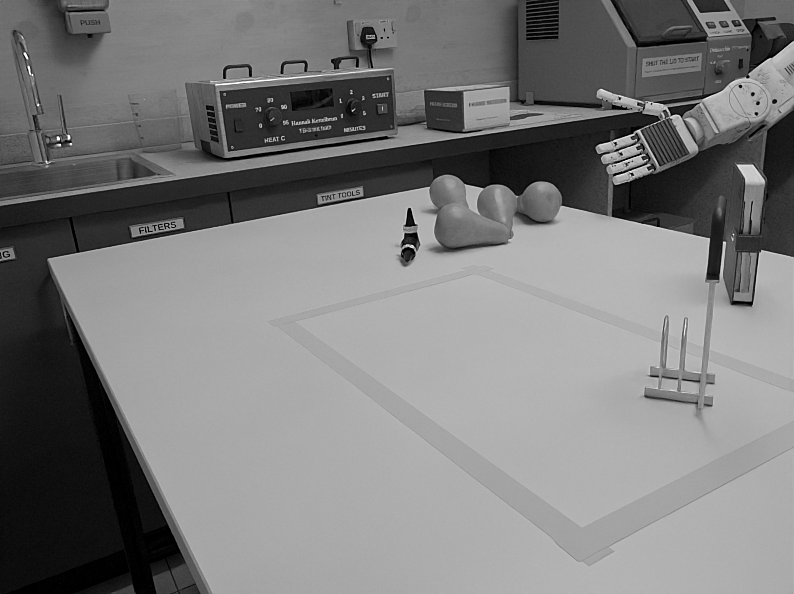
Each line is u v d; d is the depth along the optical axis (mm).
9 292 1268
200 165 1500
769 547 426
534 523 460
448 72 2293
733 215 806
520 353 706
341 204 1420
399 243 1118
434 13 2216
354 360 715
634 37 2103
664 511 463
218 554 451
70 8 1636
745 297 781
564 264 965
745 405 583
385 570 428
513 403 611
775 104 1186
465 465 527
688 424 561
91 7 1656
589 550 433
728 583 400
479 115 1725
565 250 1026
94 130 1794
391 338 762
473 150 1674
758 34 2387
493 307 830
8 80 1689
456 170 2417
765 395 597
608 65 1983
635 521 455
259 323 829
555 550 435
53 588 1514
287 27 1994
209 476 535
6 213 1213
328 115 1609
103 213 1314
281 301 896
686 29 1967
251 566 439
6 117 1703
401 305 855
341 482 517
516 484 501
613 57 1961
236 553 451
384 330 785
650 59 1960
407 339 757
